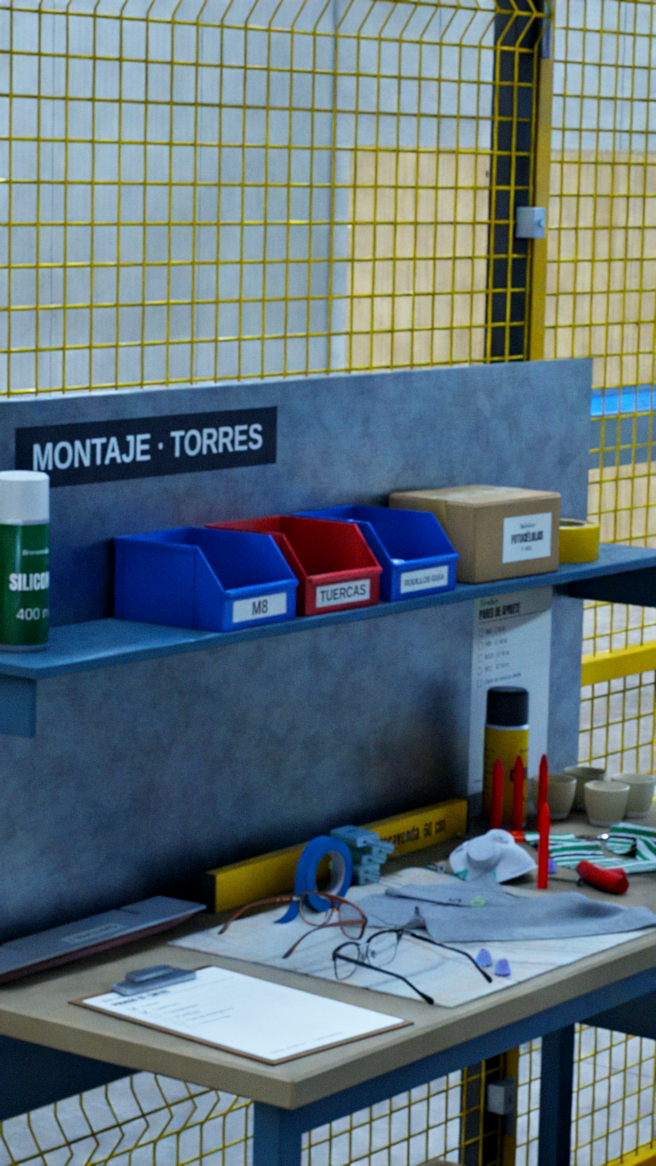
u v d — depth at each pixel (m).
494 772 4.196
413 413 4.102
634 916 3.729
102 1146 5.584
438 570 3.890
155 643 3.444
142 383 3.731
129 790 3.692
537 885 3.921
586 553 4.236
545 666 4.450
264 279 3.909
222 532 3.697
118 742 3.665
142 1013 3.291
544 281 4.475
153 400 3.650
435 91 15.972
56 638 3.462
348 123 16.335
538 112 4.415
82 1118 5.743
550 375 4.376
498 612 4.329
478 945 3.615
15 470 3.461
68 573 3.556
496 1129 4.613
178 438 3.696
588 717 10.044
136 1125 5.709
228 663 3.826
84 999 3.344
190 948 3.574
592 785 4.329
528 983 3.465
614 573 4.427
